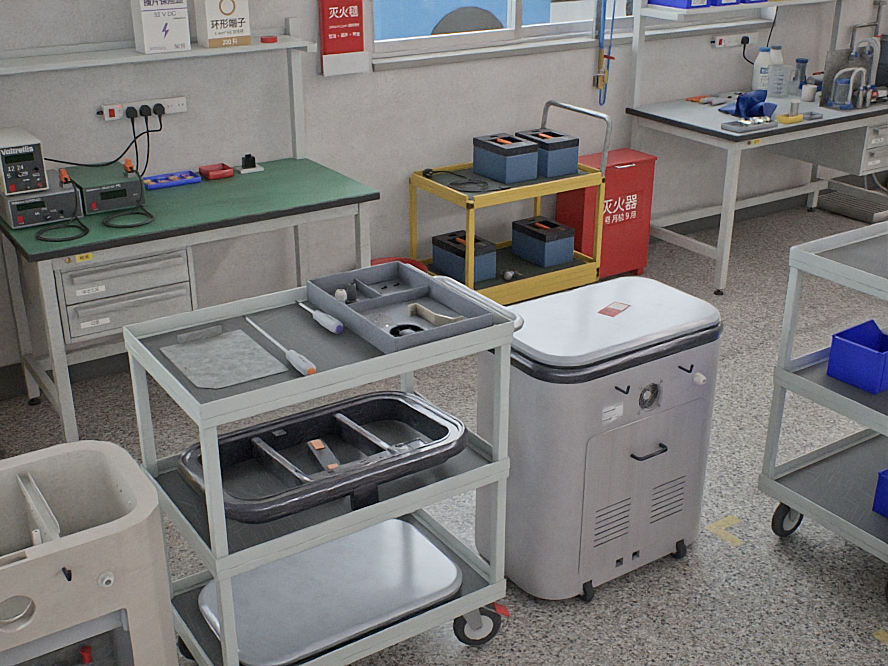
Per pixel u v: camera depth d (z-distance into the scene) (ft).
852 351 9.282
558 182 14.254
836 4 18.458
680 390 9.036
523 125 15.785
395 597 8.241
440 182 14.399
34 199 10.875
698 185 18.356
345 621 7.980
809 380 9.460
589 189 15.485
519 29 15.593
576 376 8.285
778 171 19.427
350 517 7.344
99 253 10.763
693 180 18.244
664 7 15.660
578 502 8.790
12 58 11.339
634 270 16.747
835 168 17.397
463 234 14.952
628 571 9.496
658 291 9.564
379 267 8.441
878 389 9.212
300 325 7.731
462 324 7.406
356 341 7.473
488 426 9.134
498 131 15.565
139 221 11.183
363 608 8.117
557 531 8.863
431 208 15.361
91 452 7.370
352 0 13.374
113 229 10.935
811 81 17.792
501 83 15.304
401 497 7.547
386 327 7.668
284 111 13.561
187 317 7.724
